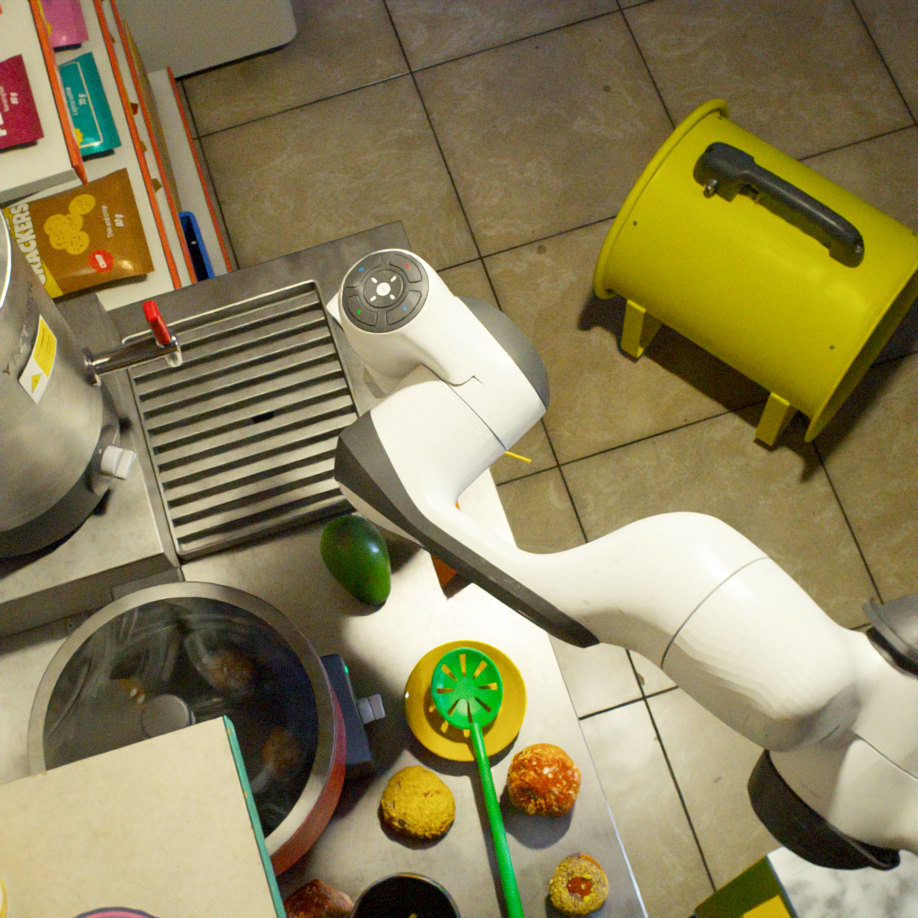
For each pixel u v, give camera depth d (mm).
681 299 2297
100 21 1933
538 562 1122
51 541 1501
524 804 1457
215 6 2644
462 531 1151
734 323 2260
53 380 1324
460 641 1538
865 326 2160
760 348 2256
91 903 929
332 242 1731
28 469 1360
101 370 1440
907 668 1047
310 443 1645
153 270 1780
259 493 1630
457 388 1176
